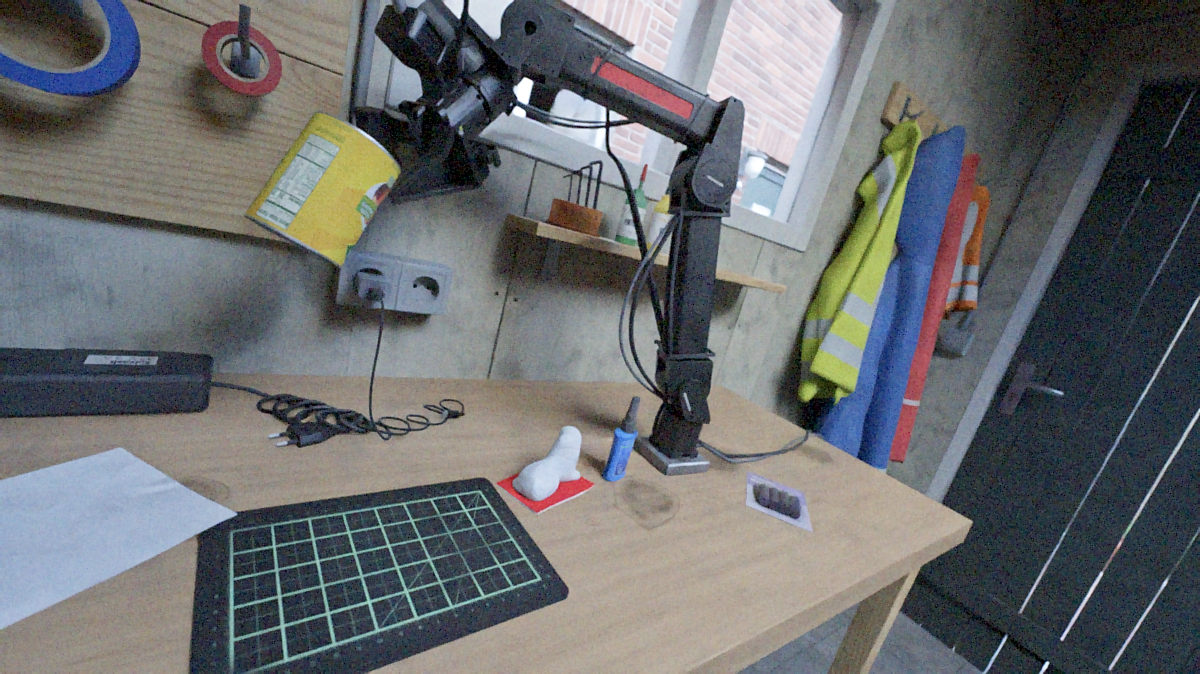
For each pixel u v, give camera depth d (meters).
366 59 0.548
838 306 1.209
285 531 0.366
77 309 0.496
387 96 0.582
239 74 0.490
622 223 0.769
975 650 1.699
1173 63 1.394
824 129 1.111
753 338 1.191
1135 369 1.444
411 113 0.441
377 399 0.623
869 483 0.795
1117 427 1.465
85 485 0.361
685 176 0.551
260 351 0.601
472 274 0.723
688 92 0.519
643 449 0.667
